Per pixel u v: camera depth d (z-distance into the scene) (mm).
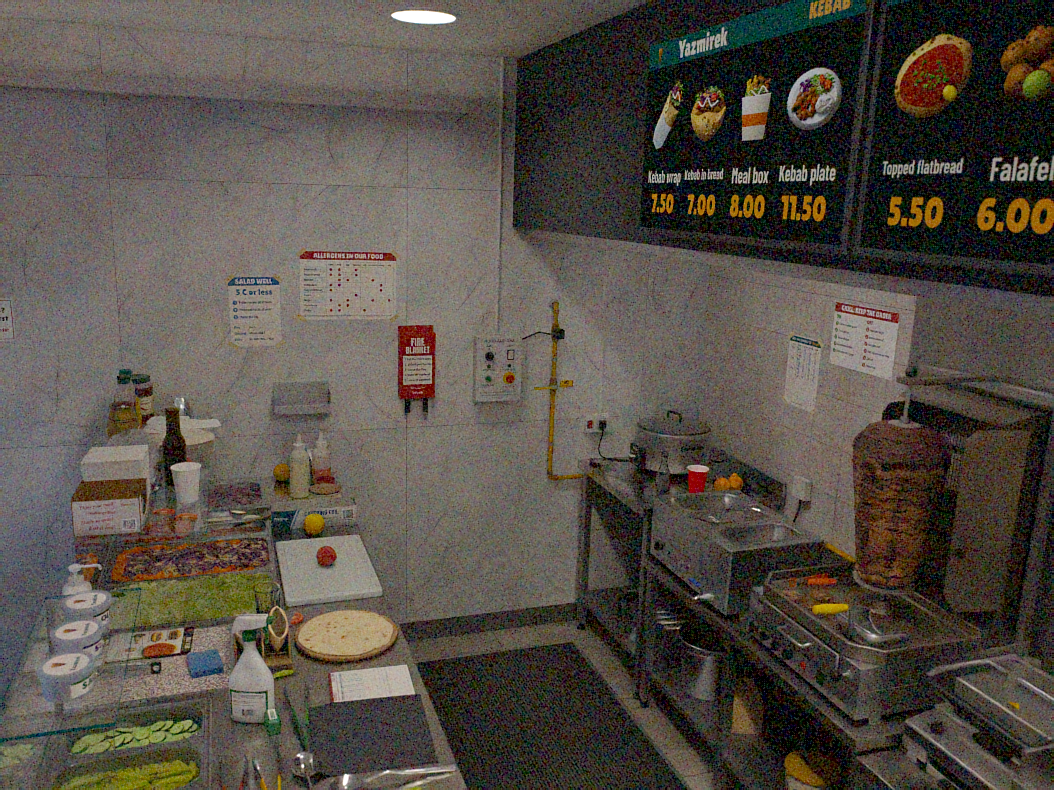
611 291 4302
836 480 3584
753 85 2110
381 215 3880
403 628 4340
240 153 3647
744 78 2145
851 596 2950
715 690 3546
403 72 3778
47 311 3553
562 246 4173
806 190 1936
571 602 4617
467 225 4009
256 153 3666
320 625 2581
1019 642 2695
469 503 4313
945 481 2913
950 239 1560
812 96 1903
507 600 4496
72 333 3599
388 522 4204
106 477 2632
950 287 1713
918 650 2553
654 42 2574
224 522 3400
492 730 3660
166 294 3677
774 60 2027
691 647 3524
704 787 3343
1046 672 2520
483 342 4075
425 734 2104
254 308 3795
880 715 2568
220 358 3800
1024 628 2686
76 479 3726
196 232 3661
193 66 3523
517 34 3329
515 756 3494
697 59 2349
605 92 3044
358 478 4110
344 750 2034
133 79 3393
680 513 3472
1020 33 1408
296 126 3692
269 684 2118
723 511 3436
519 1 2767
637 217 2851
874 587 2781
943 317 3010
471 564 4388
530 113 3777
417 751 2039
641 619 3827
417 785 1923
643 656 3818
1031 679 2441
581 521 4433
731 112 2205
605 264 4246
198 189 3628
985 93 1476
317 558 2971
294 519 3350
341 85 3712
